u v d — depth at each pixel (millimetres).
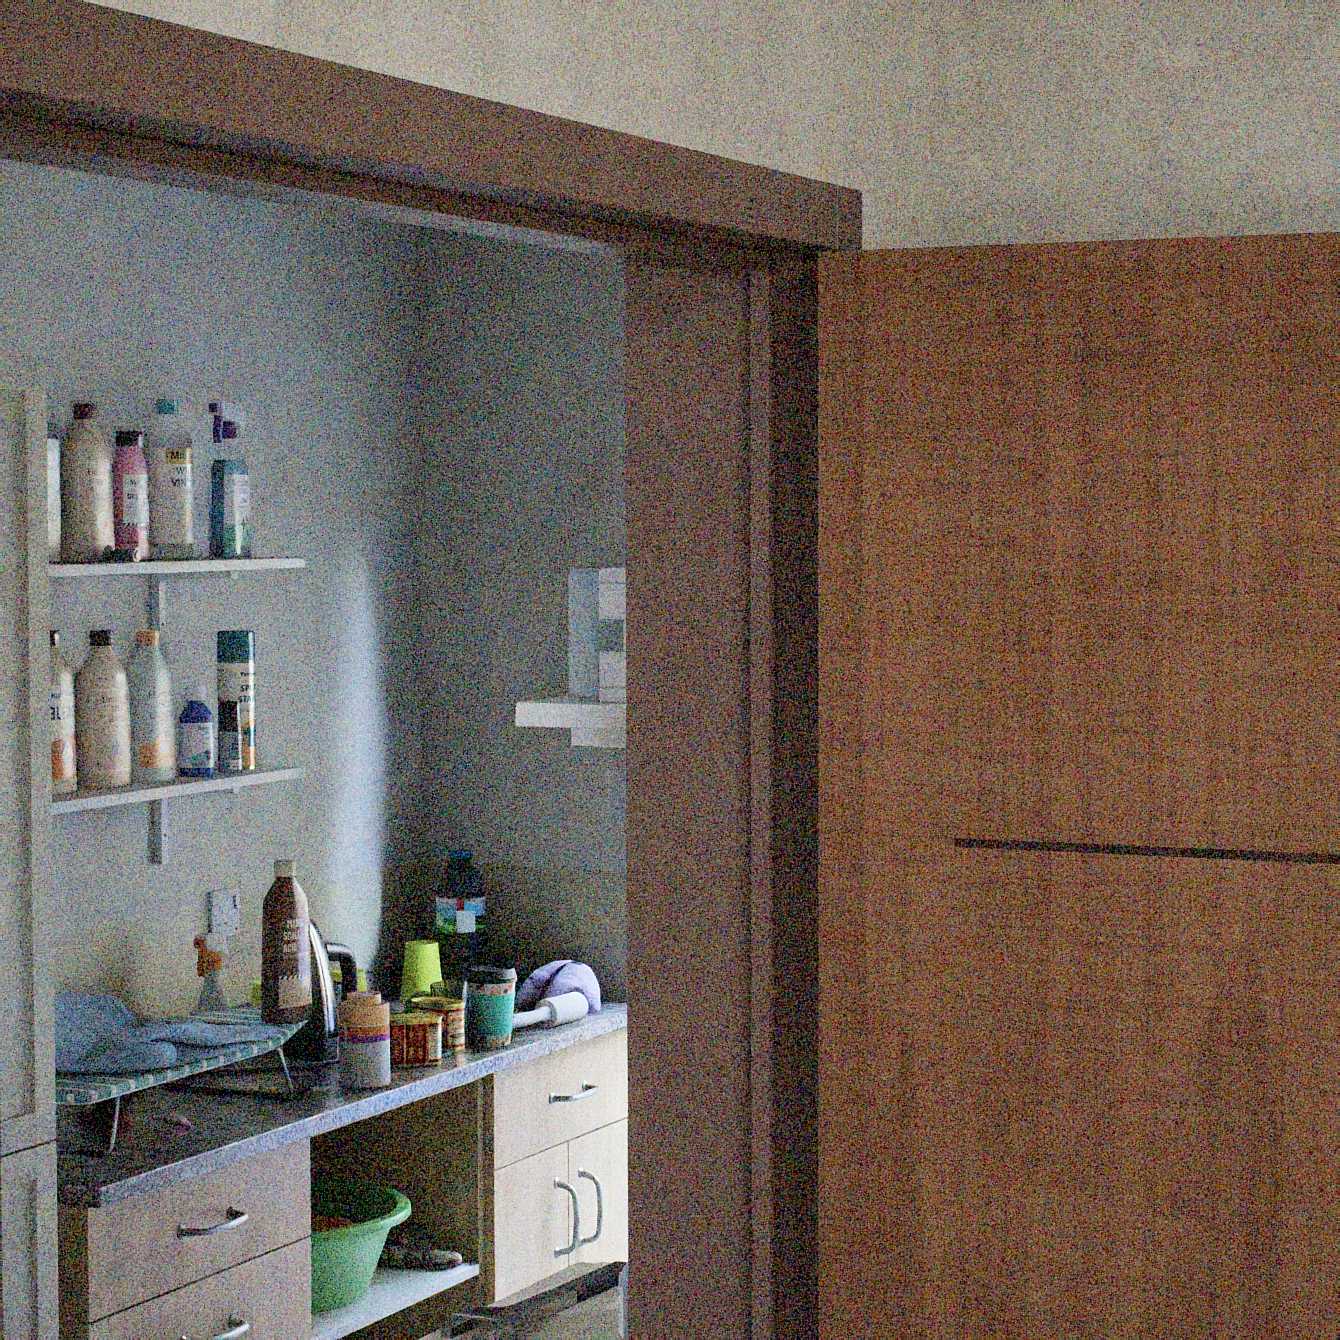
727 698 2113
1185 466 1929
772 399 2082
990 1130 2001
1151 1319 1964
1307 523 1900
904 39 2175
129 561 4769
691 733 2126
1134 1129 1962
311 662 5583
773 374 2082
